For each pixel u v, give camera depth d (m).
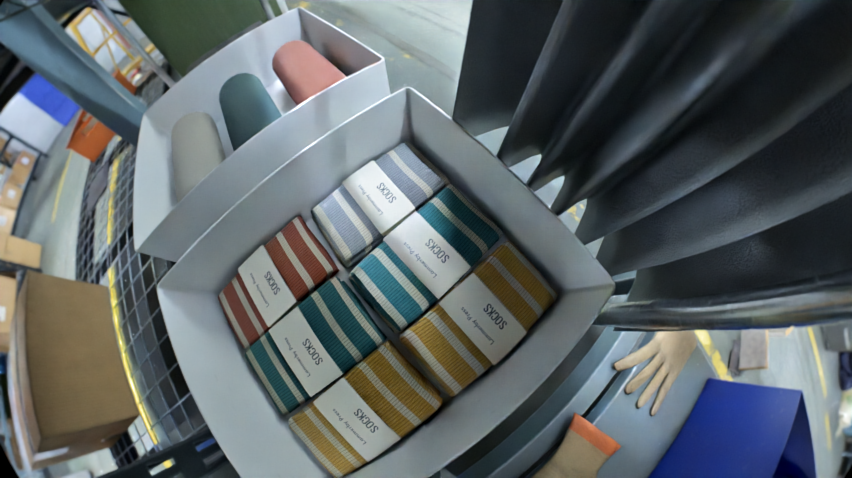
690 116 0.109
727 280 0.100
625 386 0.229
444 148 0.270
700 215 0.106
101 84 0.176
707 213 0.100
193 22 0.395
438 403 0.201
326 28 0.284
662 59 0.101
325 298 0.233
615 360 0.262
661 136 0.136
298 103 0.291
